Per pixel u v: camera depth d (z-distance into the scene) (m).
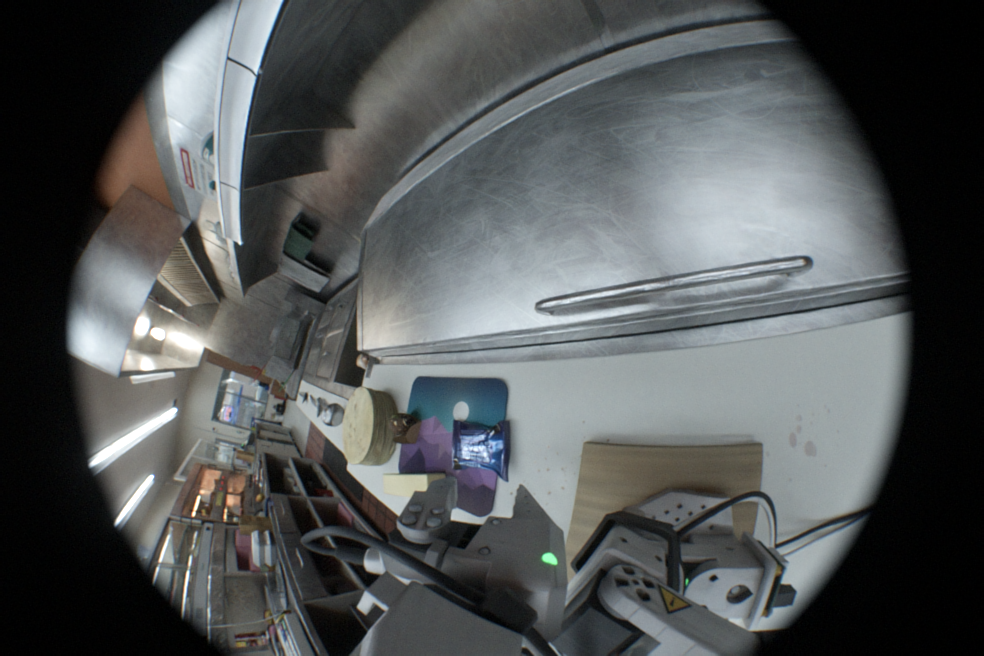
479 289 0.291
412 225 0.394
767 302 0.120
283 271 1.057
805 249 0.083
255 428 3.386
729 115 0.106
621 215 0.190
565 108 0.218
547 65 0.278
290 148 0.424
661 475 0.137
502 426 0.240
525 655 0.421
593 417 0.203
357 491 1.815
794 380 0.095
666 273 0.167
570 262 0.222
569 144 0.219
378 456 0.335
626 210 0.187
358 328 0.515
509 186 0.269
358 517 1.503
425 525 0.067
